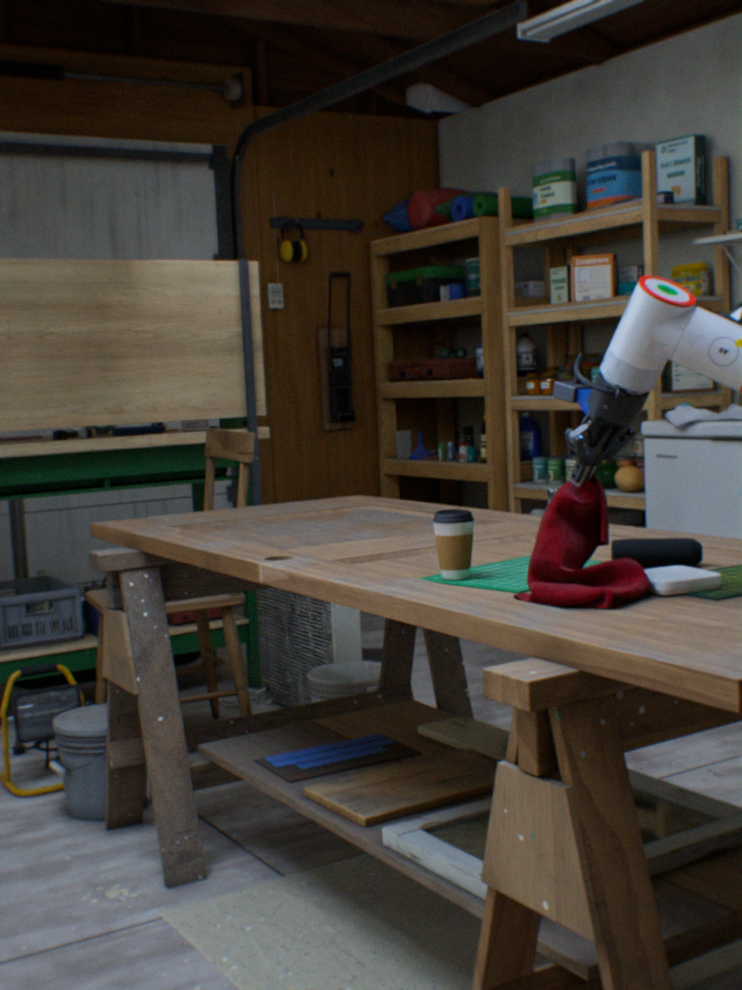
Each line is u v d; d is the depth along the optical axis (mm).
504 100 5878
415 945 2296
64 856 2815
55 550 5412
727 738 3464
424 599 1775
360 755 2612
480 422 6276
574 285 5027
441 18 4802
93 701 4196
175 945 2343
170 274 3975
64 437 3878
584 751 1463
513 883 1539
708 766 3233
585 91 5395
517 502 5402
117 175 5454
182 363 4014
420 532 2602
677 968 2163
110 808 2947
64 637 3990
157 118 5585
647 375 1670
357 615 3690
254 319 4138
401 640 3226
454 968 2201
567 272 5281
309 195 6006
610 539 2347
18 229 5245
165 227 5583
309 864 2703
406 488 6401
